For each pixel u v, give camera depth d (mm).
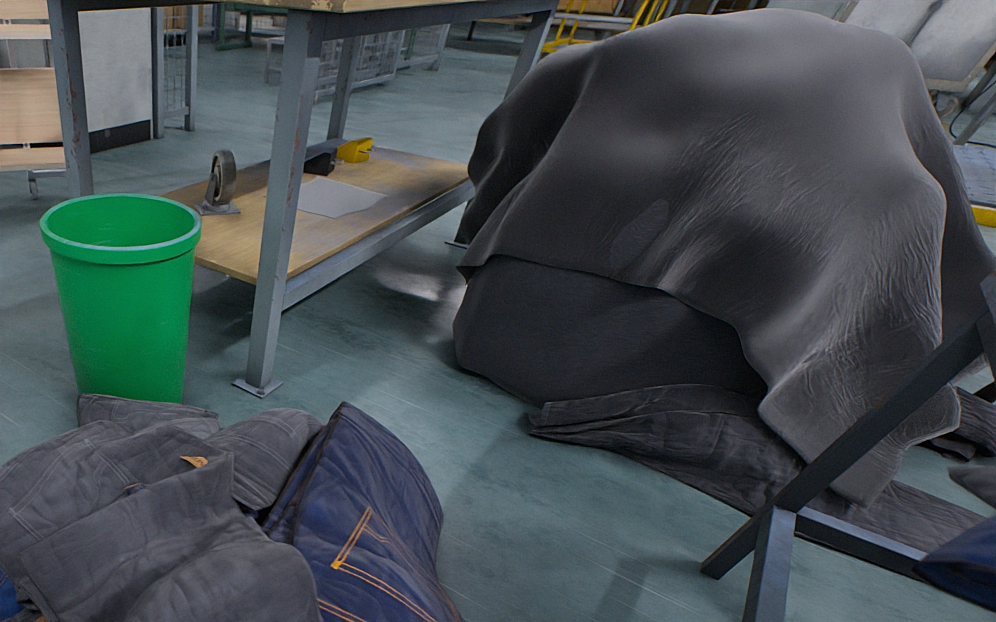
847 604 803
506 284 1067
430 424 1088
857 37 819
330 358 1256
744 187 810
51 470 677
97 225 990
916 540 868
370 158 1670
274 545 469
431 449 1034
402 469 725
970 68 3127
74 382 1164
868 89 797
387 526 628
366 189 1452
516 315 1074
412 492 716
